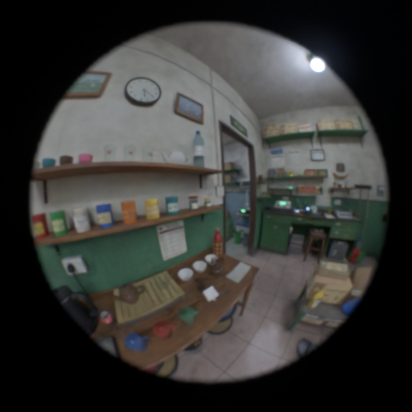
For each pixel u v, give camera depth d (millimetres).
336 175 1060
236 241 2335
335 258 885
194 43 360
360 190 685
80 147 239
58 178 174
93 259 305
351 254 686
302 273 1051
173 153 518
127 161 328
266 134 1764
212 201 931
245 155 2483
